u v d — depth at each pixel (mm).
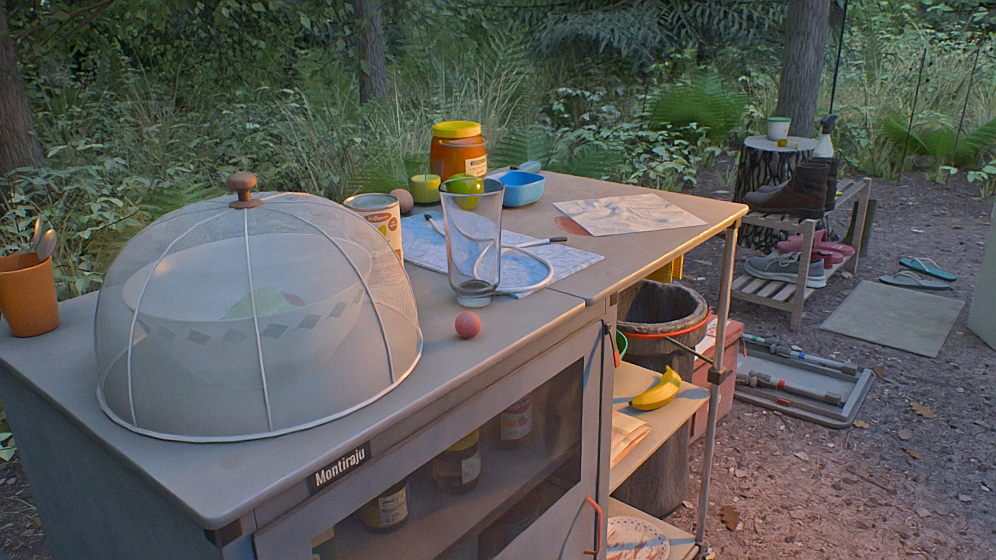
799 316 2622
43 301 841
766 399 2205
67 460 800
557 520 1000
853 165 4867
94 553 856
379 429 669
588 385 981
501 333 832
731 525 1708
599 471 1067
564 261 1032
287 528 617
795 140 3548
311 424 658
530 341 833
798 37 3635
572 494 1017
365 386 727
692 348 1620
